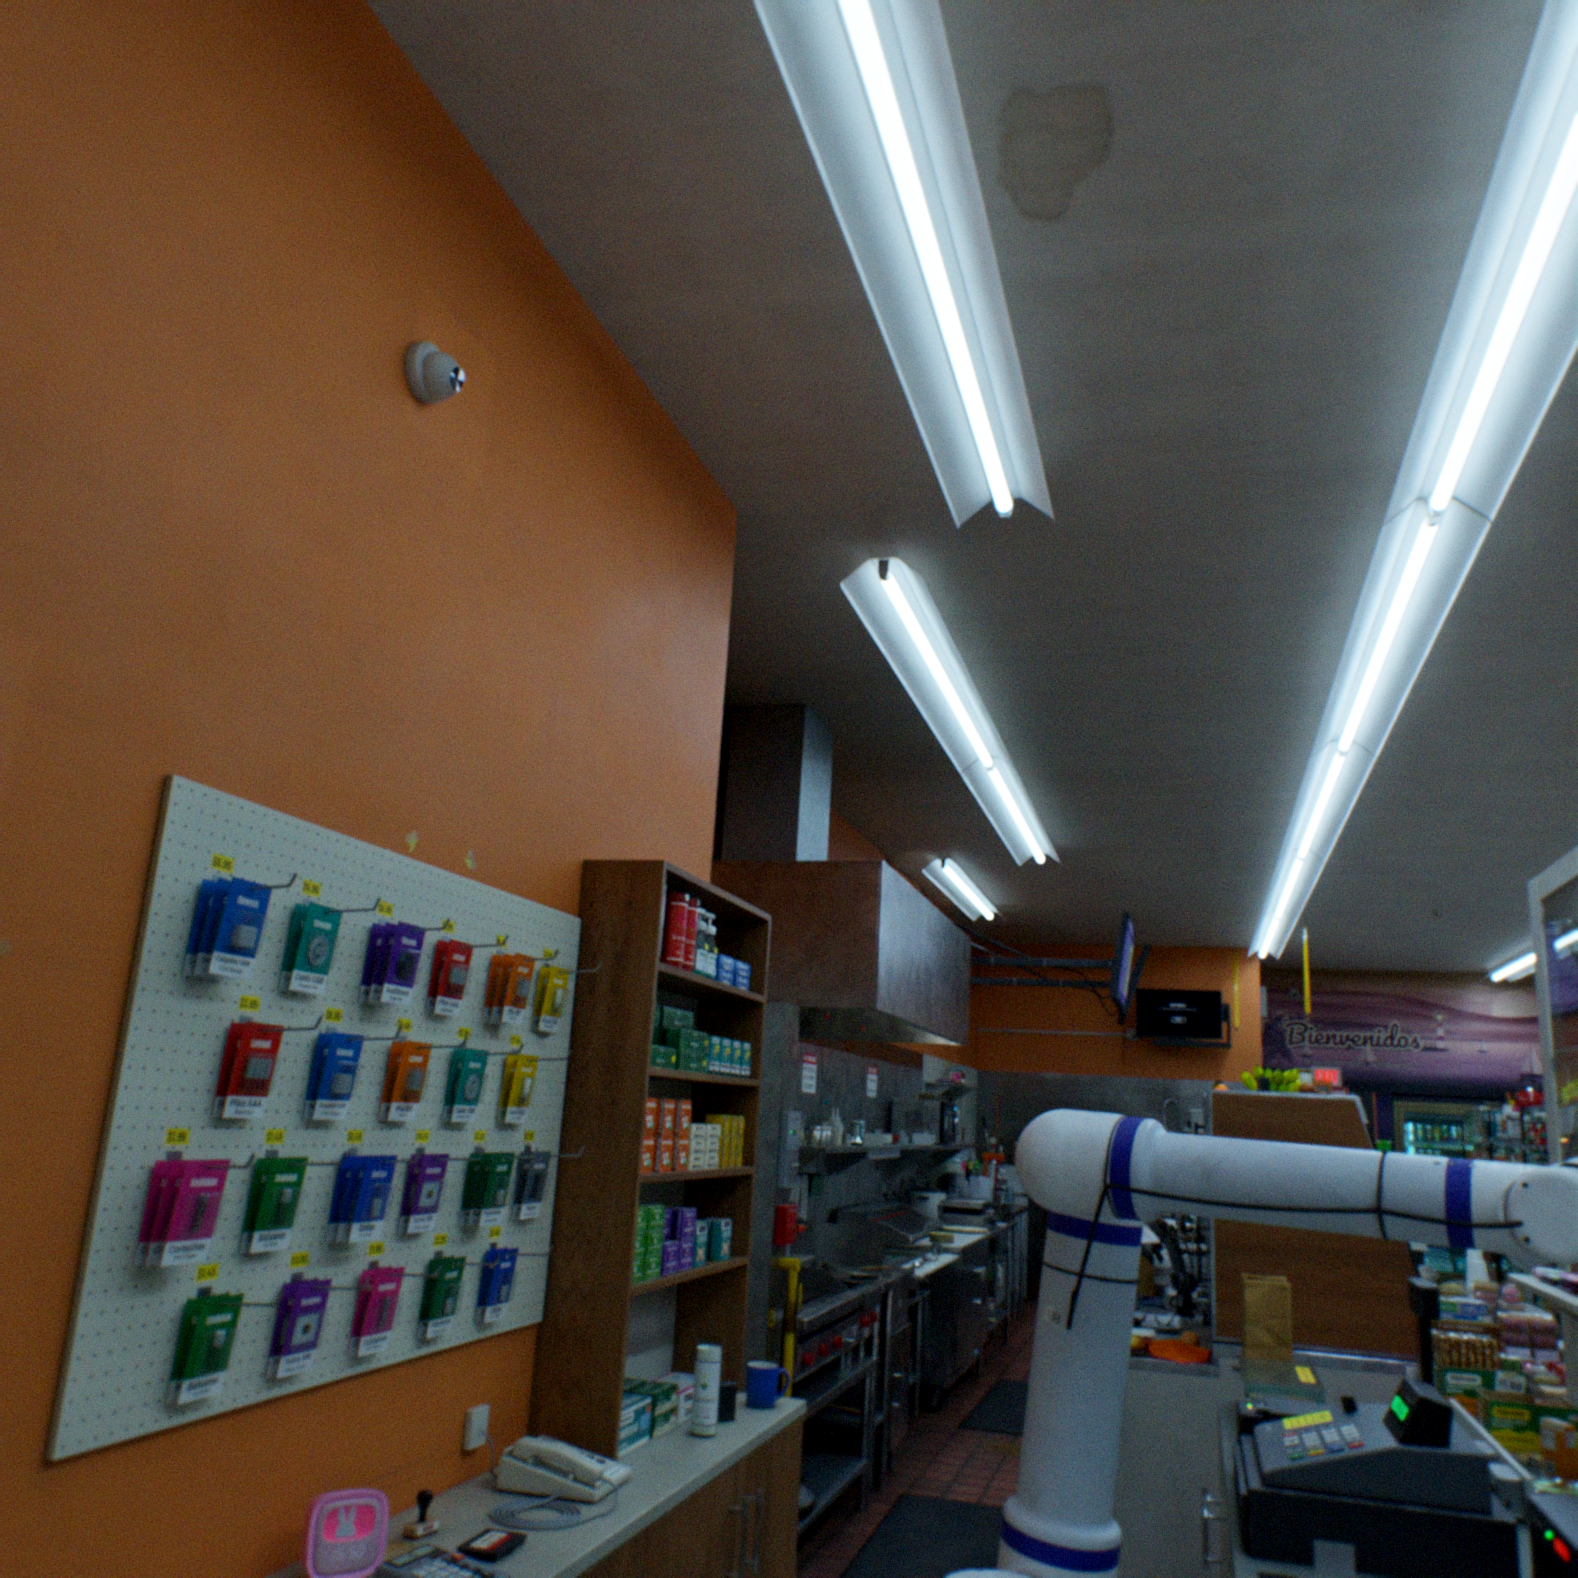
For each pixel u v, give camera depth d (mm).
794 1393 4884
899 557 4329
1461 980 13836
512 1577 2025
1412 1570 2067
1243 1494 2171
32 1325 1583
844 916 4904
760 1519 2895
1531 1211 1415
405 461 2369
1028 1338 10302
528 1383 2760
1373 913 10638
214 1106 1860
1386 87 2327
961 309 2953
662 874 2978
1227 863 9023
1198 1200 1579
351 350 2218
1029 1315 11547
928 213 2646
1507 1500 2395
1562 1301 2635
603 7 2255
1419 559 3924
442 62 2396
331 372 2165
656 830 3465
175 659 1822
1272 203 2633
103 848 1697
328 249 2162
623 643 3278
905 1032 6829
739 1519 2893
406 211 2382
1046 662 5317
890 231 2675
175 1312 1786
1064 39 2265
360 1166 2134
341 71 2201
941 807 7889
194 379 1864
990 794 7163
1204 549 4208
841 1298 5242
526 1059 2671
